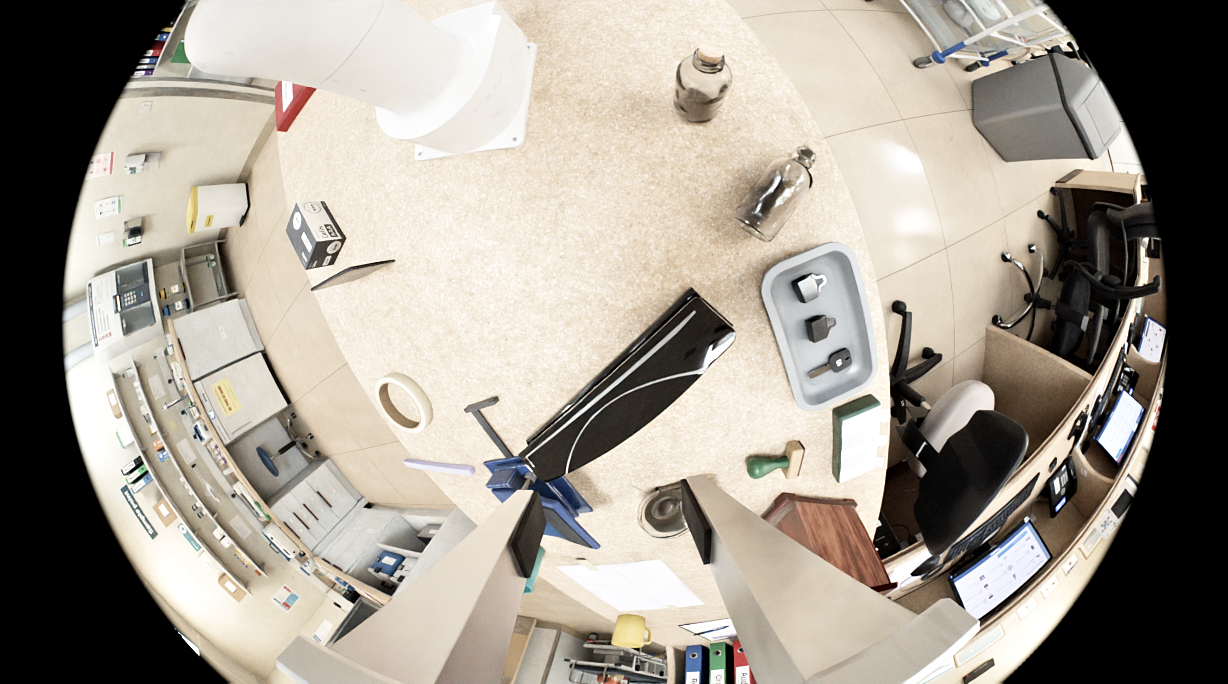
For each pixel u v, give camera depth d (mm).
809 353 270
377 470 1728
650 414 253
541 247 277
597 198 257
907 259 871
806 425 296
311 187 289
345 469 1873
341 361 1423
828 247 222
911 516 816
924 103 629
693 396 302
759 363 282
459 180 266
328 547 1311
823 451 304
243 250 1371
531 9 195
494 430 353
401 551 1290
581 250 273
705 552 67
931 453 468
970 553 370
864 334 243
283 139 269
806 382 279
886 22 507
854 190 840
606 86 222
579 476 358
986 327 845
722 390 296
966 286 832
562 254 276
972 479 300
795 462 287
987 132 520
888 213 837
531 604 2215
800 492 328
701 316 233
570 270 280
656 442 325
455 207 275
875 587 163
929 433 544
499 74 179
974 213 724
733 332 225
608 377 266
